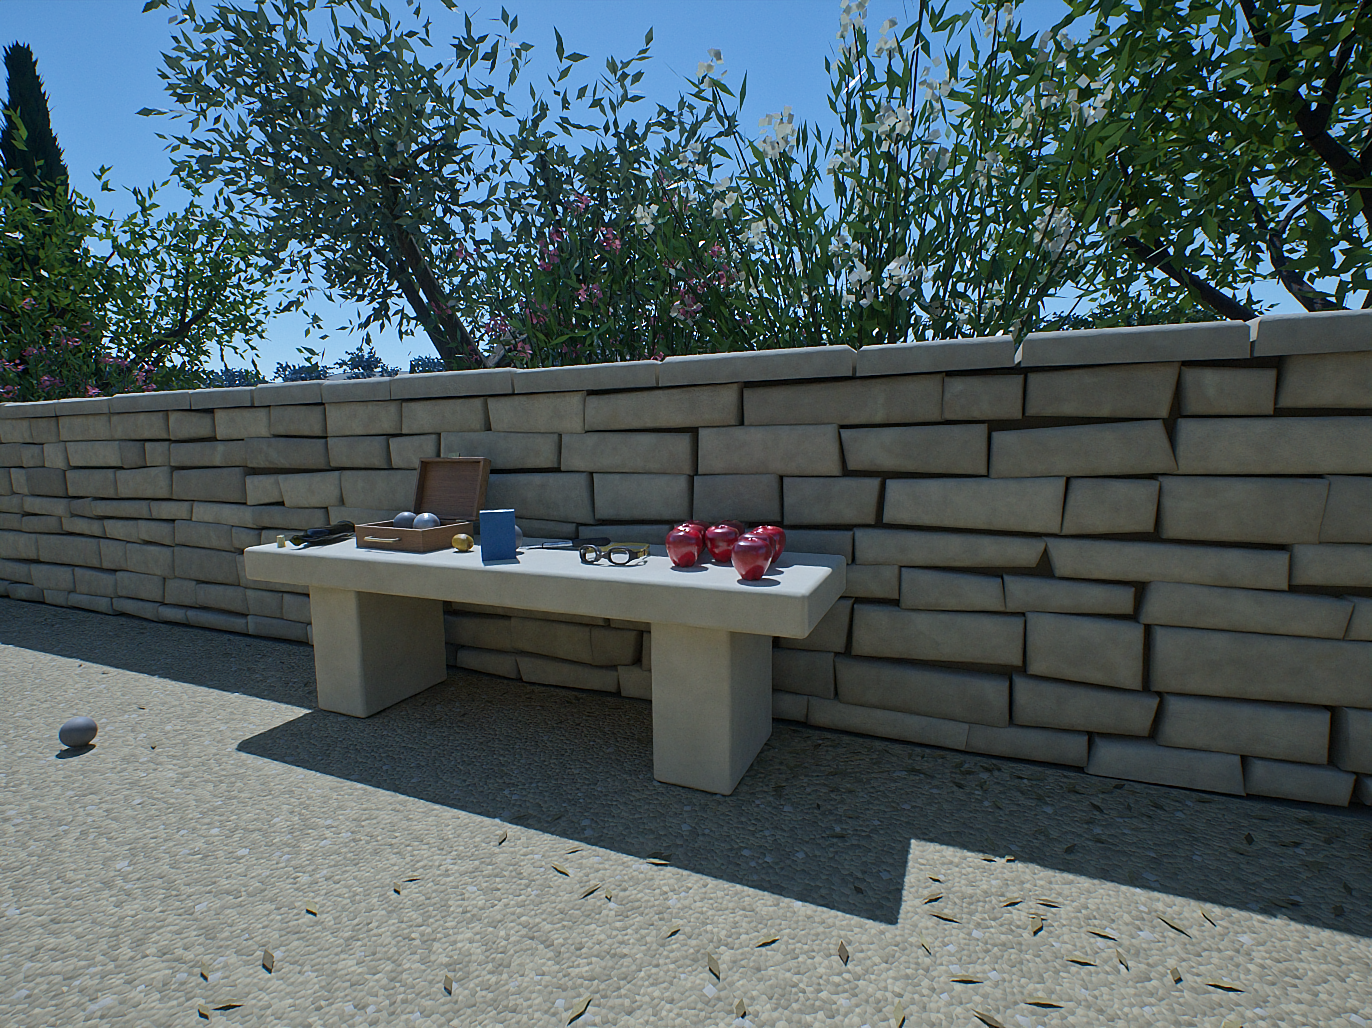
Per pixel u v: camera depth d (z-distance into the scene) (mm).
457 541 1695
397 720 1801
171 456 2655
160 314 10534
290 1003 897
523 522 2006
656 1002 890
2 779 1514
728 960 959
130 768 1556
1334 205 5711
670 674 1406
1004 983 912
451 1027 856
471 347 4581
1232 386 1288
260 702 1940
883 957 960
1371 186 2618
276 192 4502
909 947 978
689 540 1431
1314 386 1242
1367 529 1236
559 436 1937
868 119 3083
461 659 2157
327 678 1839
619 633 1913
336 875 1160
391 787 1453
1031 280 2628
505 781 1471
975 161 3074
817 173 3428
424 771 1521
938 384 1508
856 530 1619
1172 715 1392
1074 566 1435
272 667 2241
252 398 2413
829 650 1676
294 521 2401
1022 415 1493
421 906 1080
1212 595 1342
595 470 1893
